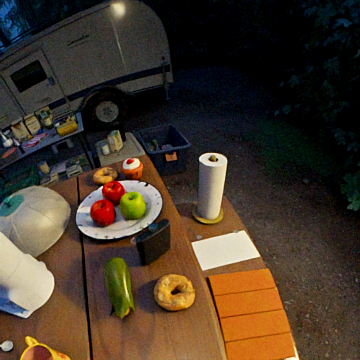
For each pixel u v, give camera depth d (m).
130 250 0.539
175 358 0.424
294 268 1.117
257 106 1.682
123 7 0.925
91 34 1.202
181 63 2.702
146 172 0.617
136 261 0.523
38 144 1.414
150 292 0.485
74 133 1.285
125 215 0.549
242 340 0.631
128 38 1.244
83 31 1.166
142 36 1.212
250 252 0.714
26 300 0.544
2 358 0.578
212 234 0.794
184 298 0.425
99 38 1.249
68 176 1.741
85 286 0.566
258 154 1.465
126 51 1.397
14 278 0.474
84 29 1.145
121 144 1.579
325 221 1.073
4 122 2.204
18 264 0.465
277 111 1.452
